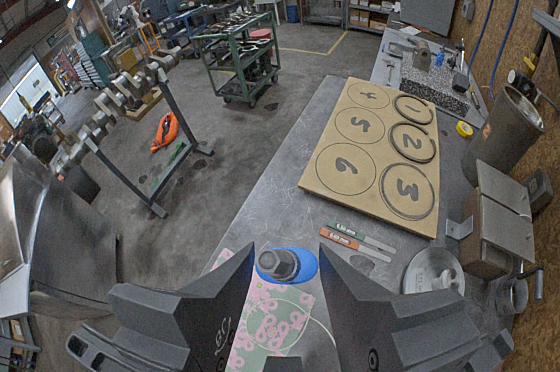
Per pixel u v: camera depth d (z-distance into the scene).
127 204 1.673
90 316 0.927
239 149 1.806
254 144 1.812
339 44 2.818
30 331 0.864
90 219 1.115
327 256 0.099
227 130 1.971
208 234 1.411
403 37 0.940
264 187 0.479
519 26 0.226
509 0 0.225
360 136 0.483
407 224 0.349
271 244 0.404
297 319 0.316
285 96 2.144
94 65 2.866
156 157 1.944
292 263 0.094
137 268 1.318
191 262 1.310
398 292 0.311
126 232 1.506
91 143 0.902
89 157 2.275
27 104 0.883
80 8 2.209
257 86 2.039
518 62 0.292
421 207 0.361
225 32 1.494
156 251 1.382
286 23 3.736
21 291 0.381
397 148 0.439
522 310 0.151
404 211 0.364
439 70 0.623
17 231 0.463
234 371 0.273
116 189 1.806
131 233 1.494
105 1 5.192
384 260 0.347
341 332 0.073
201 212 1.516
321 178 0.435
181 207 1.566
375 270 0.343
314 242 0.394
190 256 1.335
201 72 2.860
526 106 0.213
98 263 1.035
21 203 0.534
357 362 0.055
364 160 0.444
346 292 0.072
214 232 1.414
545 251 0.157
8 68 2.704
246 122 1.993
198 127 2.079
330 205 0.431
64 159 0.782
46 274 0.564
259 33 2.449
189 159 1.840
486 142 0.310
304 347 0.290
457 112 0.547
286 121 1.918
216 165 1.746
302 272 0.113
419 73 0.610
